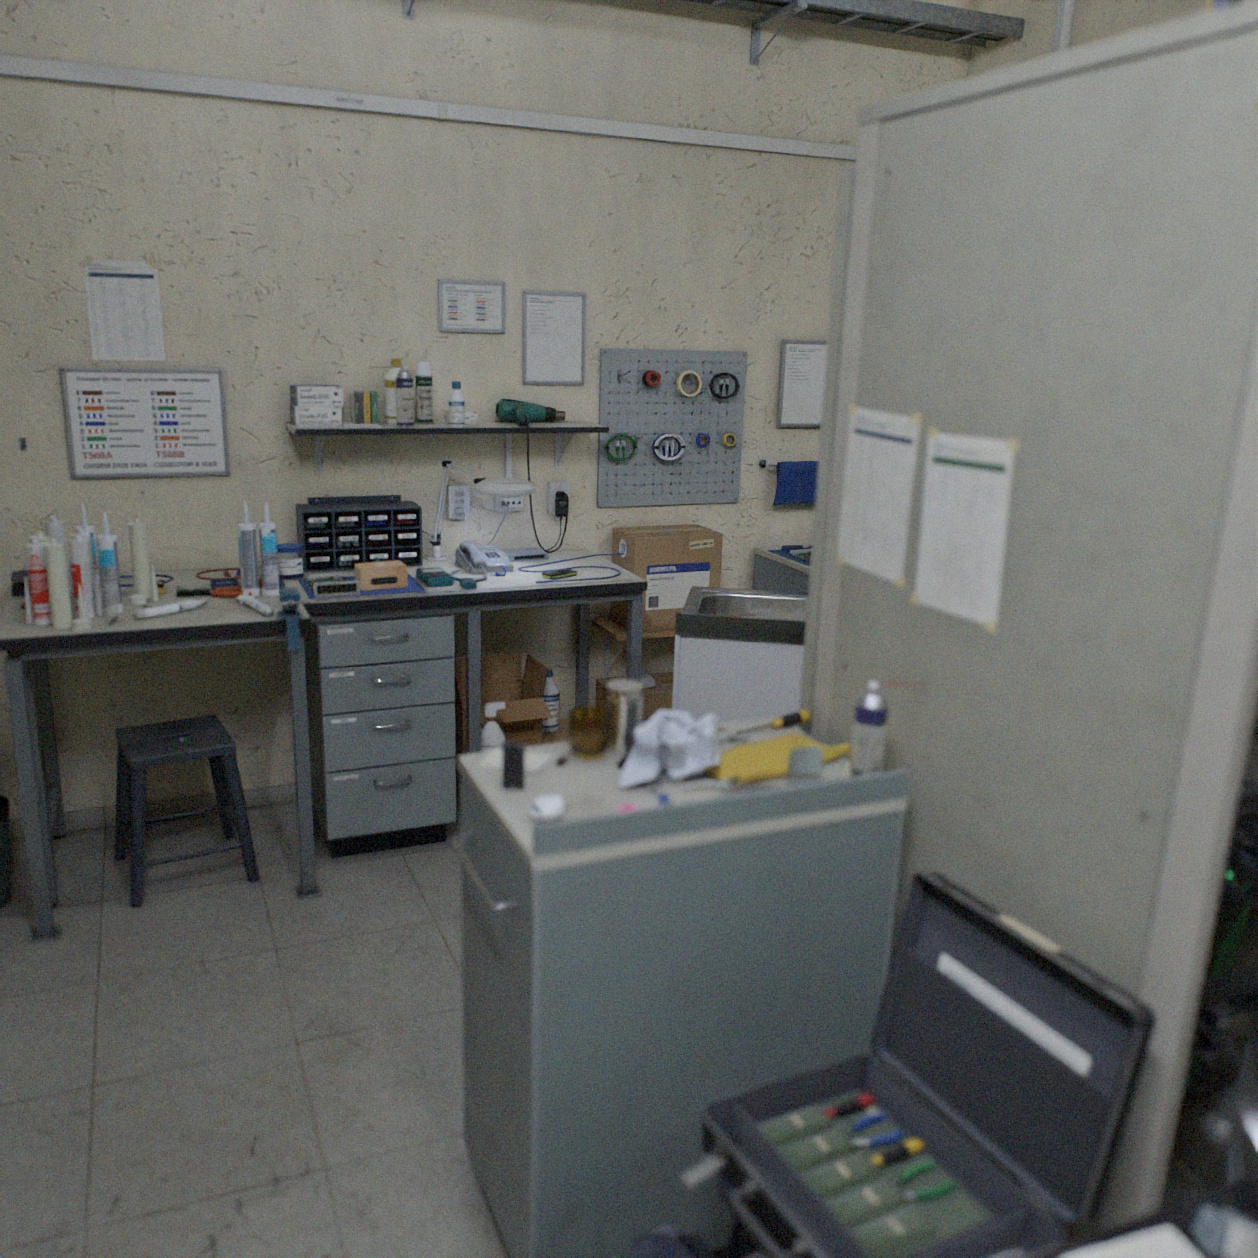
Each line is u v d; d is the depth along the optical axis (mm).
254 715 3932
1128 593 1554
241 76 3409
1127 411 1532
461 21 3610
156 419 3553
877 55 4204
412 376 3841
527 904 1762
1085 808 1659
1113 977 1634
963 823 1918
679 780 2000
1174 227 1440
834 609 2235
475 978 2120
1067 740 1681
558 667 4346
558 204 3883
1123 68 1494
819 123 4184
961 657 1889
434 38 3592
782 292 4305
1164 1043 1560
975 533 1833
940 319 1871
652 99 3916
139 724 3787
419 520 3840
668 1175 1984
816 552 2279
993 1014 1703
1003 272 1728
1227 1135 1247
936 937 1833
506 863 1856
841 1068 1875
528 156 3802
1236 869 1631
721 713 3383
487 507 4067
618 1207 1957
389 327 3769
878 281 2018
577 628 4298
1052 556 1680
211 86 3368
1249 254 1347
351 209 3628
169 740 3394
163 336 3509
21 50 3180
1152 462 1500
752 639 3290
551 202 3872
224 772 3399
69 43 3219
